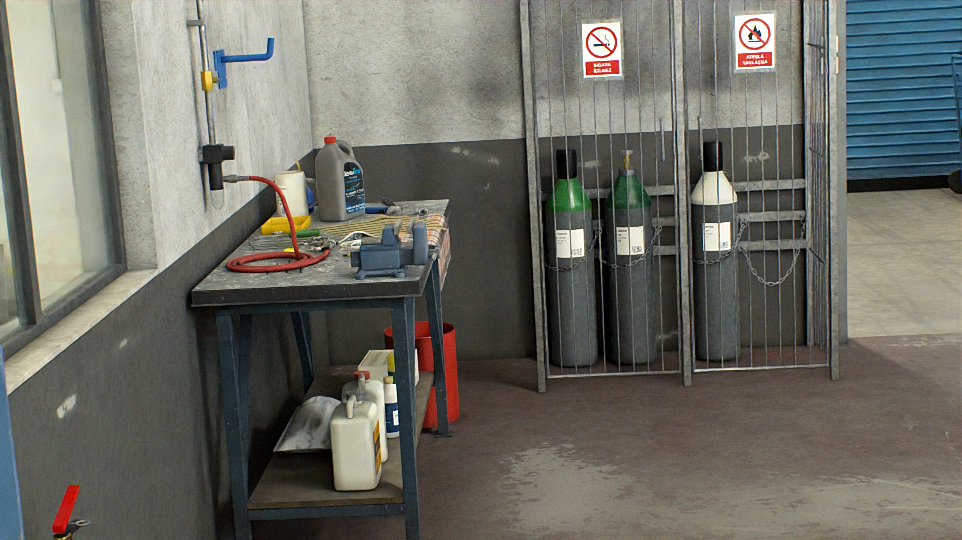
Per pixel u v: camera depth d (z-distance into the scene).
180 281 4.170
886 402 5.862
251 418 5.053
